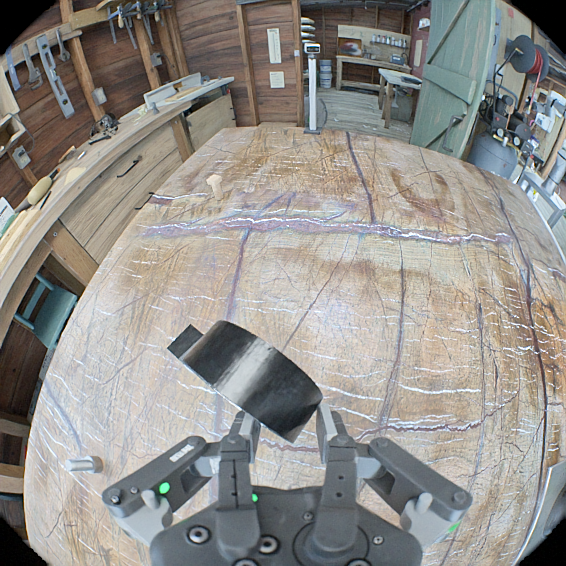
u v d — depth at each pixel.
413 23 2.228
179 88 1.137
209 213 0.490
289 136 0.698
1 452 0.375
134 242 0.466
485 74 0.372
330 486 0.060
